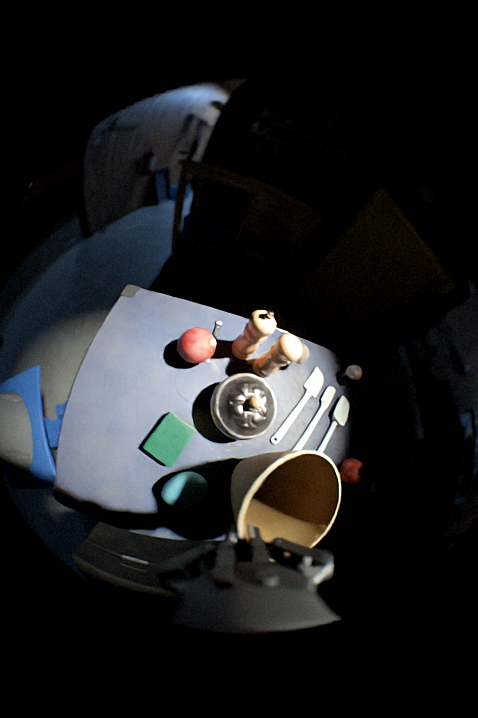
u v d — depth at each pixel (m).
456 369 1.829
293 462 0.215
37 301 0.517
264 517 0.170
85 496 0.115
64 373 0.546
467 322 1.561
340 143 0.411
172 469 0.210
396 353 2.676
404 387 2.234
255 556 0.058
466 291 0.836
